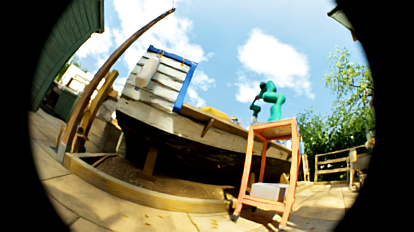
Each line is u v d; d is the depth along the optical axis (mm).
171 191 883
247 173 699
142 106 922
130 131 1016
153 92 932
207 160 1220
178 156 1165
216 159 1205
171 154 1152
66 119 1518
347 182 813
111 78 1021
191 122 1049
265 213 678
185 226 433
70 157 377
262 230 399
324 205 469
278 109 852
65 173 284
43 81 465
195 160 1205
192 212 642
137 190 554
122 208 379
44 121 529
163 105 965
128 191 522
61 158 327
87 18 773
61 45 571
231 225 501
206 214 652
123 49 795
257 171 1554
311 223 292
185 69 1074
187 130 1040
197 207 671
